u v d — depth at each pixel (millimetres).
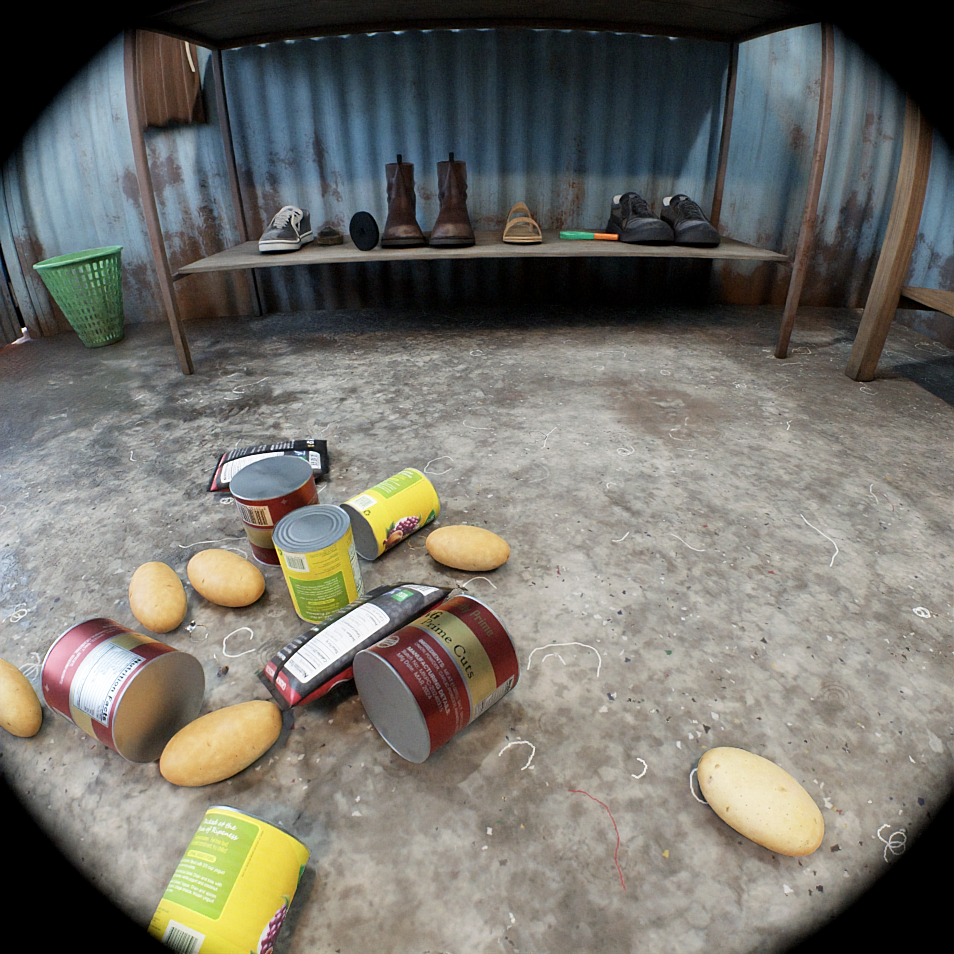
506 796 364
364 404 972
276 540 470
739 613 511
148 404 1000
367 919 291
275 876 267
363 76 1253
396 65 1247
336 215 1457
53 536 629
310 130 1319
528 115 1324
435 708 340
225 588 503
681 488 710
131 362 1239
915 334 1404
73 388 1102
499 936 283
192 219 1434
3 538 623
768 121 1329
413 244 1164
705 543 608
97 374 1175
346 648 399
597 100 1307
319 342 1314
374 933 284
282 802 357
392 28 1146
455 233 1094
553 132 1349
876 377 1083
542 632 498
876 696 415
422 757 349
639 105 1317
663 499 688
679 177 1424
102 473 769
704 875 308
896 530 616
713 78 1272
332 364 1167
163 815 341
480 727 413
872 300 981
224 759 347
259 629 503
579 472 751
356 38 1198
